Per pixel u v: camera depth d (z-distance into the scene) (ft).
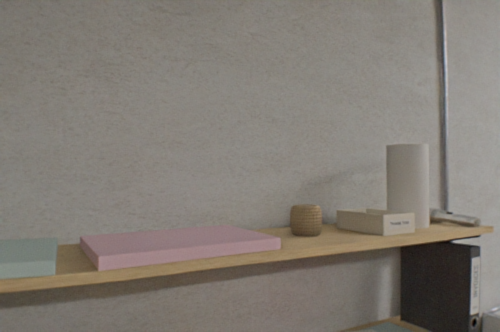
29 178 2.557
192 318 3.083
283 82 3.523
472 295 3.308
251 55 3.369
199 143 3.129
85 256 2.222
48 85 2.617
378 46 4.097
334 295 3.769
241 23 3.326
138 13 2.912
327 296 3.728
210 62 3.185
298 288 3.570
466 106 4.818
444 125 4.528
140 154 2.906
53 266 1.782
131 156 2.875
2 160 2.480
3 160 2.483
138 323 2.882
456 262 3.417
